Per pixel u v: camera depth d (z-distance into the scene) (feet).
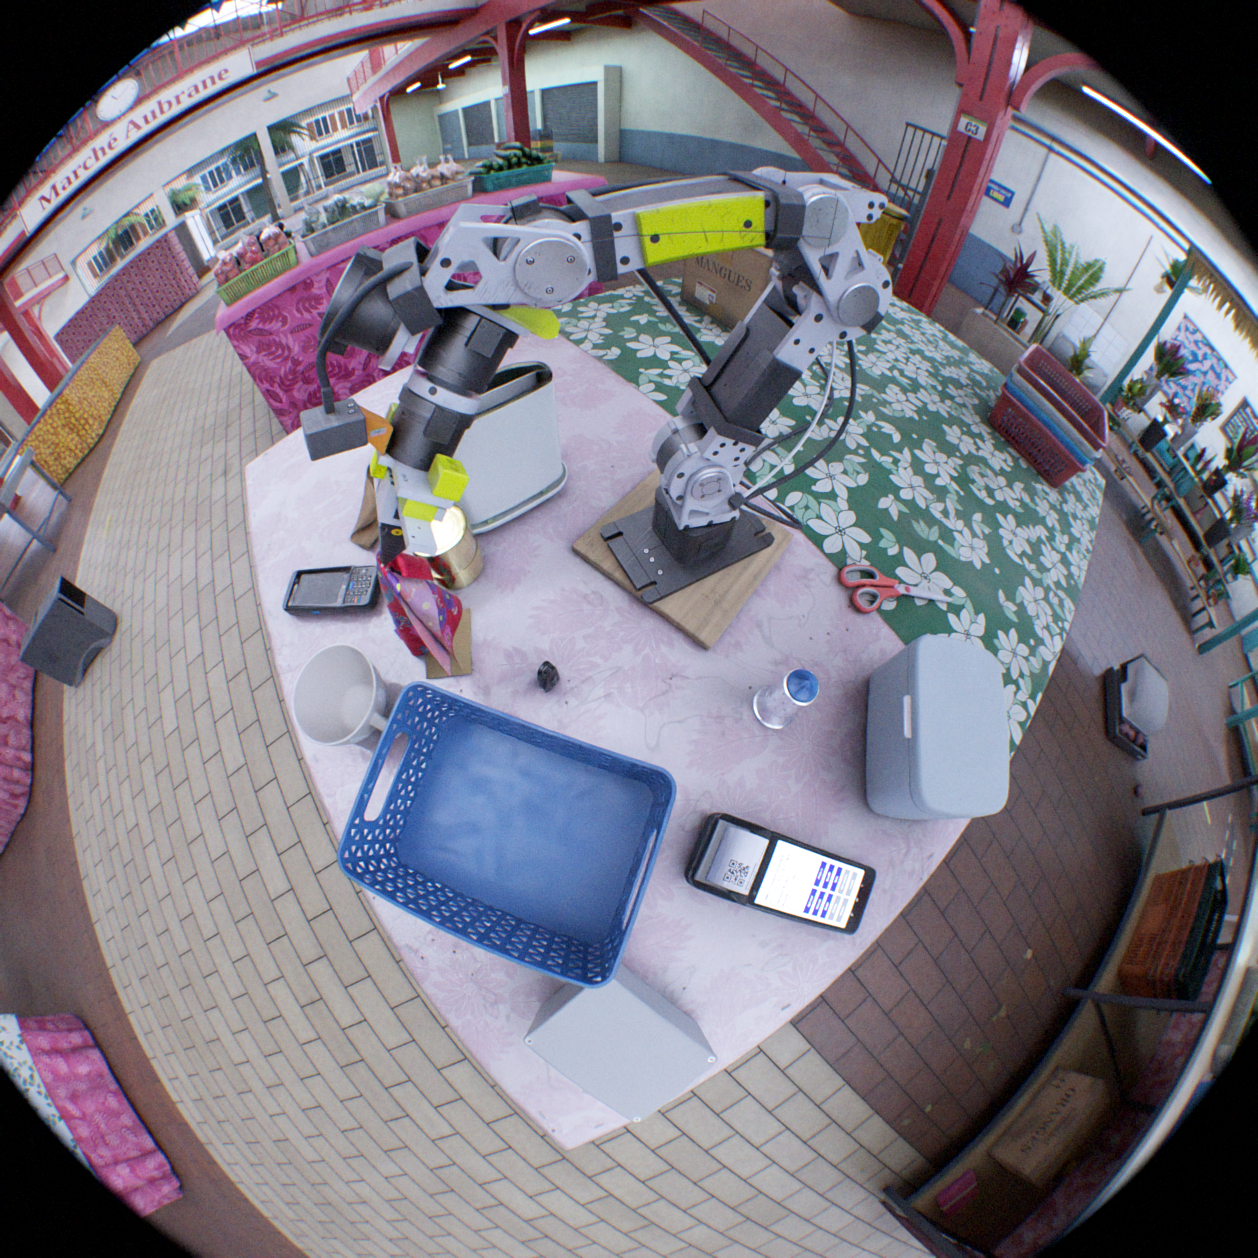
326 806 1.431
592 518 1.972
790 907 1.219
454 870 1.341
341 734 1.466
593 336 2.653
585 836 1.405
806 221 0.576
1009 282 5.617
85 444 7.269
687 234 0.614
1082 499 2.299
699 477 1.329
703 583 1.780
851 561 1.894
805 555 1.907
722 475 1.329
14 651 3.363
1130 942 2.027
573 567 1.862
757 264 2.148
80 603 3.680
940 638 1.321
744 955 1.246
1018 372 2.016
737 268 2.298
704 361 1.189
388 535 0.986
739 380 1.074
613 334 2.667
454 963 1.221
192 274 14.226
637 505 1.943
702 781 1.510
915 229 6.185
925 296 7.099
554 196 5.126
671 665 1.688
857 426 2.325
